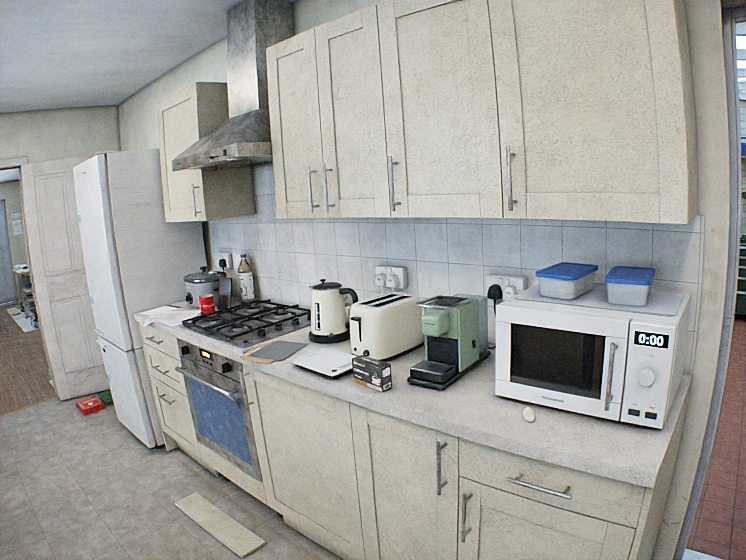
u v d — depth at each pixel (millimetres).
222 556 1888
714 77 1095
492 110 1271
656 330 994
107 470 2551
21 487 2266
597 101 1080
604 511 991
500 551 1229
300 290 2473
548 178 1215
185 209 2515
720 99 1099
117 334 2650
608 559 997
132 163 2547
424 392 1415
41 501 2159
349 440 1552
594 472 975
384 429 1430
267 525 2119
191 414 2391
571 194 1175
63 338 3514
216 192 2412
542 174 1224
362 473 1544
